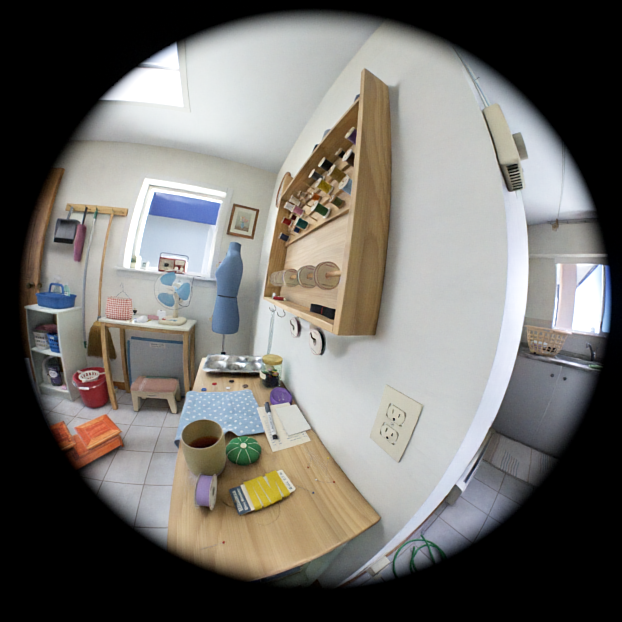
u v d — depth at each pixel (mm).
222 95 665
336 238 429
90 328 888
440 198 199
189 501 159
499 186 127
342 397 345
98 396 770
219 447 231
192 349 1357
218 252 1431
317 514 187
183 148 1116
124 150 860
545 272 1167
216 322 1154
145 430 807
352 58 440
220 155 1278
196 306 1399
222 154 1266
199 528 121
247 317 1627
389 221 283
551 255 1057
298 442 365
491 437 920
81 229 762
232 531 133
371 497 214
